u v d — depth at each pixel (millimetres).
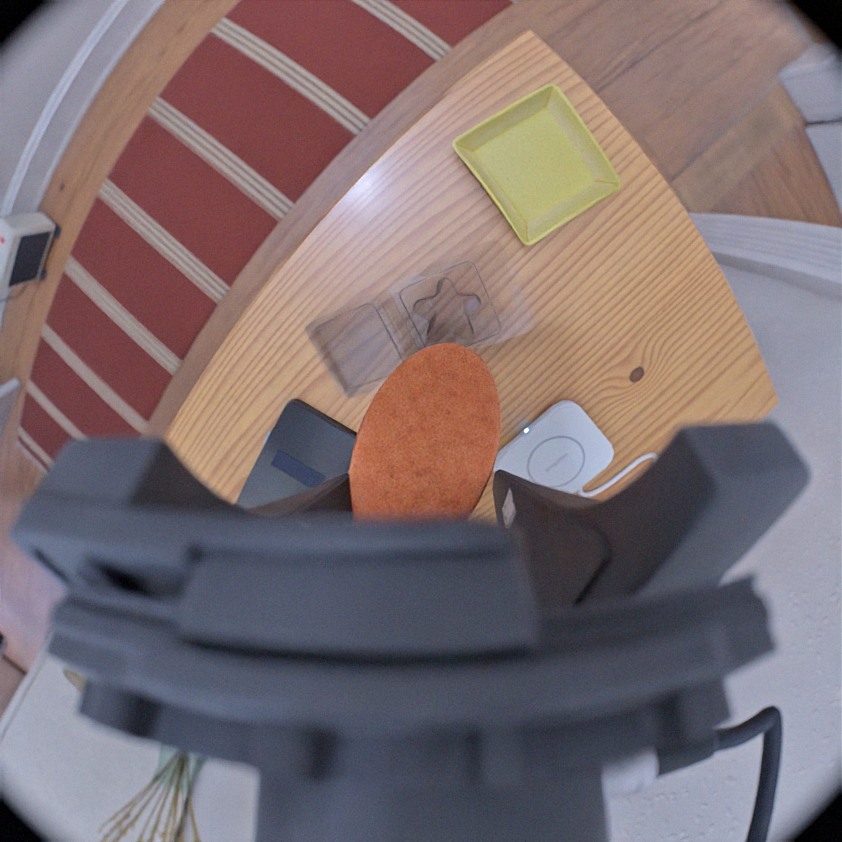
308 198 994
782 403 336
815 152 786
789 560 243
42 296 1074
